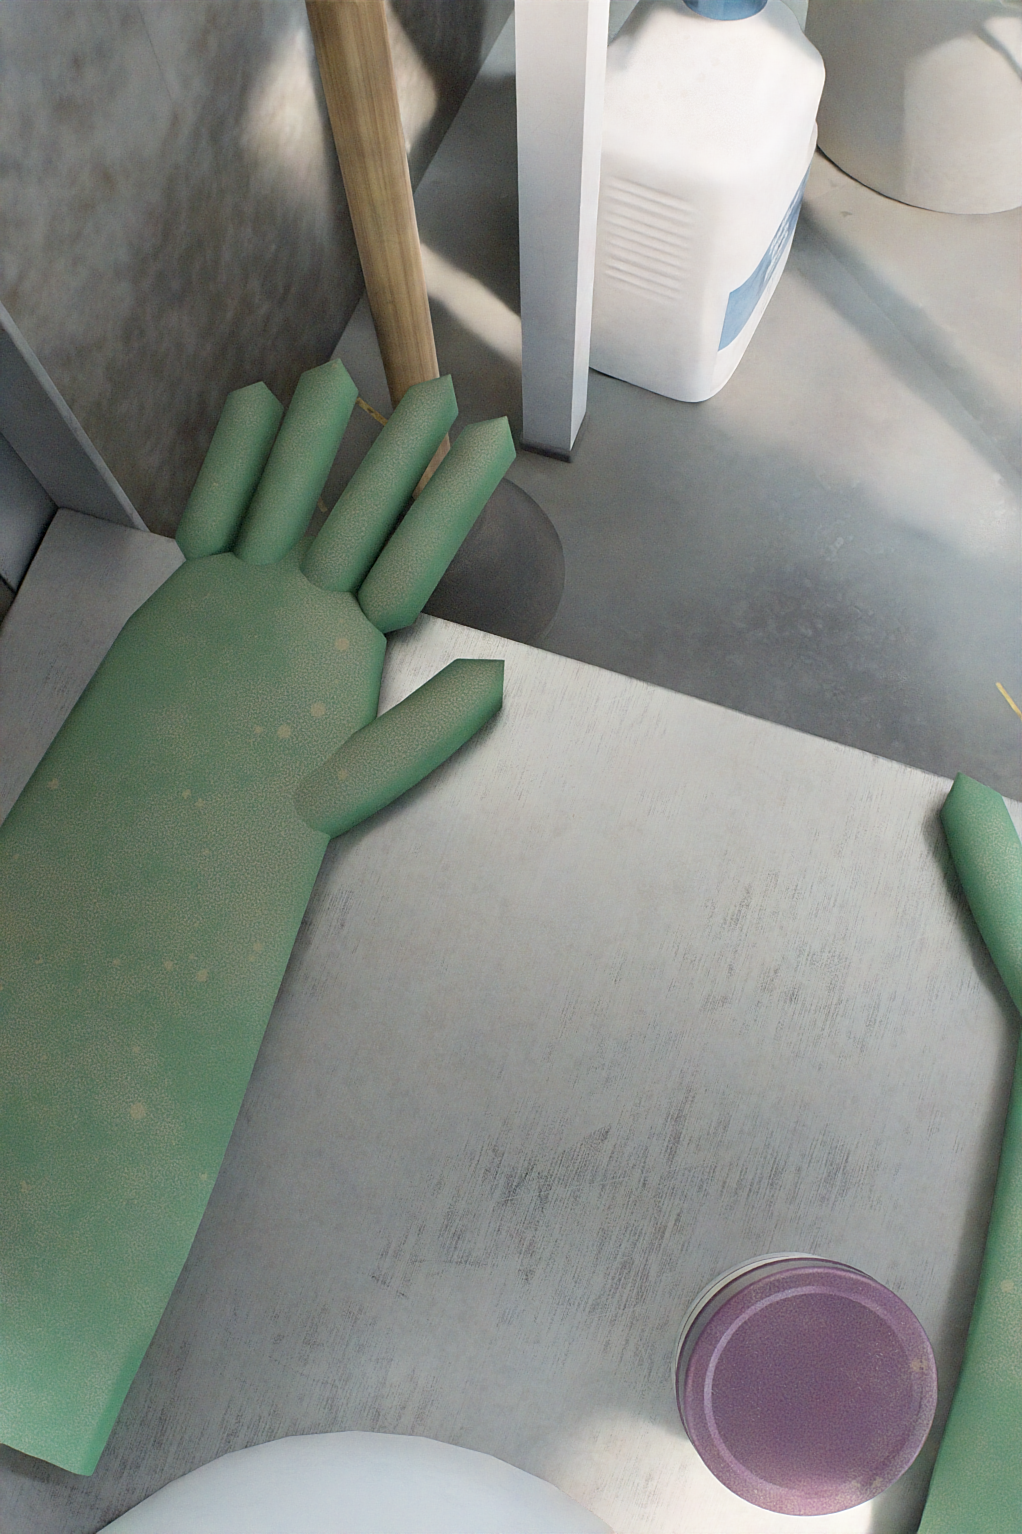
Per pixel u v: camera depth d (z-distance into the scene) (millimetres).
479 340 772
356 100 351
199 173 527
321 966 384
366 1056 376
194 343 585
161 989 364
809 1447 304
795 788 397
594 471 744
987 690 700
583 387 706
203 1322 354
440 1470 309
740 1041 375
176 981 365
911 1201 360
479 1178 365
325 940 387
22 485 408
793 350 766
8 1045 358
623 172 579
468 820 397
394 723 388
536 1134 369
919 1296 352
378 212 402
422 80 742
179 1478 336
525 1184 365
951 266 785
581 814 396
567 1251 359
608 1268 357
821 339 768
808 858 391
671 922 386
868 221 796
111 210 470
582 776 400
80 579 424
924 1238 357
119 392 532
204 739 383
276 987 371
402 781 386
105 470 393
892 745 692
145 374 549
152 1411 346
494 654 412
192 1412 346
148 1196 350
